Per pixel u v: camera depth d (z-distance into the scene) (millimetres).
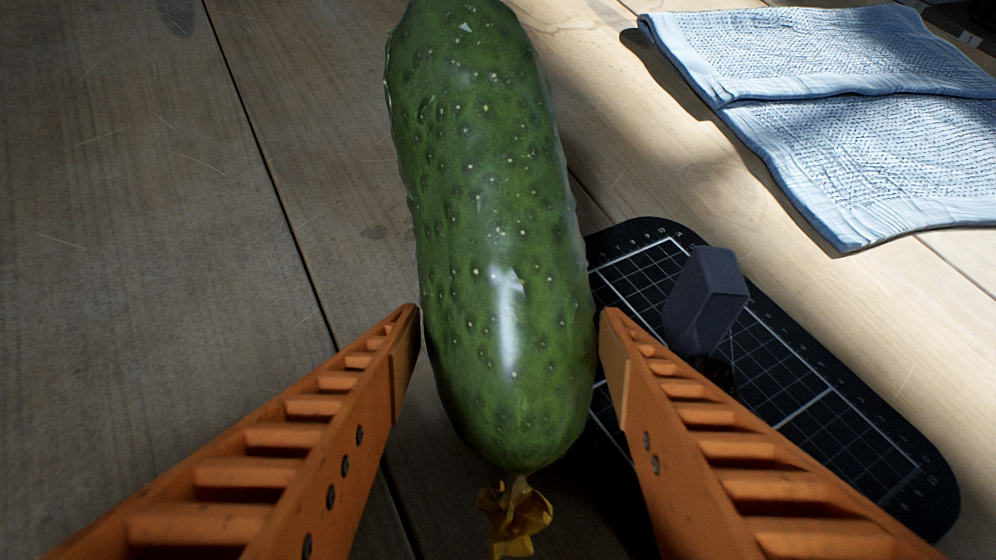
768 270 301
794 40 471
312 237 275
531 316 145
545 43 434
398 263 271
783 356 260
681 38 443
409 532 196
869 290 301
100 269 247
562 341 148
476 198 150
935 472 231
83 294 238
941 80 452
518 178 152
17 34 353
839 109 416
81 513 185
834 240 317
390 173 313
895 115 417
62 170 283
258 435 95
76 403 208
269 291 251
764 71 428
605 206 318
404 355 145
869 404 248
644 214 318
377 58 388
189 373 221
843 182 356
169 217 272
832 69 443
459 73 157
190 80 345
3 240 251
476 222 150
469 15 161
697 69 411
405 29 166
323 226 281
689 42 442
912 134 404
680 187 338
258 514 73
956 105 442
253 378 223
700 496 82
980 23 1493
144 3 396
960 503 223
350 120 339
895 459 232
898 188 358
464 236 151
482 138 154
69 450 197
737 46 448
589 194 325
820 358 262
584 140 357
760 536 72
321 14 418
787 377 252
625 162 348
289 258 265
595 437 221
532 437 148
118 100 324
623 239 297
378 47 398
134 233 263
